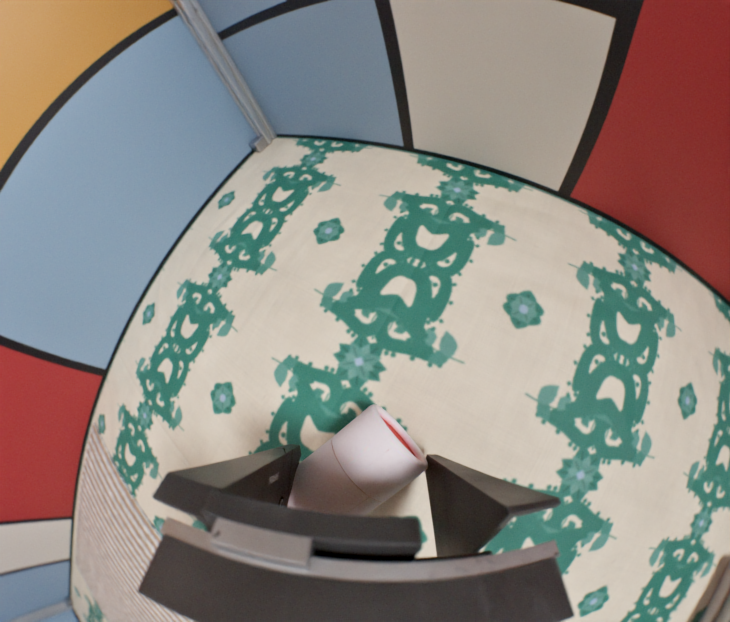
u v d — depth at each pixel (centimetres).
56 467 17.9
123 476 20.1
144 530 16.9
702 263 12.0
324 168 27.5
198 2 11.5
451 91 16.5
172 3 10.0
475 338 17.7
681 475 9.3
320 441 17.6
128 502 18.4
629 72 6.6
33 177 9.7
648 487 10.3
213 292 24.8
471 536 6.9
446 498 10.0
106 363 25.5
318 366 19.6
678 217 11.7
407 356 18.4
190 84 19.6
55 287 16.5
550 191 20.0
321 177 27.0
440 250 20.6
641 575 7.1
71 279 18.2
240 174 31.6
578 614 7.7
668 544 7.2
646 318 14.5
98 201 18.0
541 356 16.1
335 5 11.9
